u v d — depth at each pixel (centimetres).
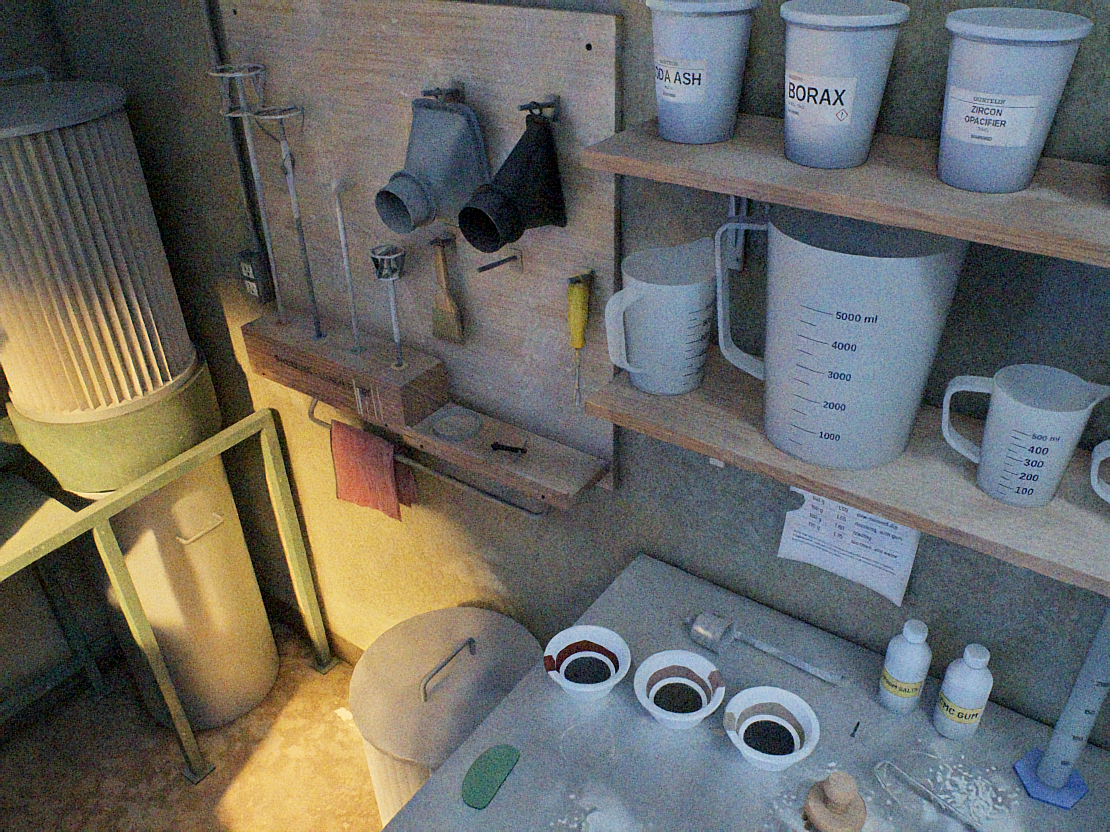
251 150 156.3
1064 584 112.4
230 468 235.7
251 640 229.1
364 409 162.5
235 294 194.6
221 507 209.6
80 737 229.6
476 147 128.9
